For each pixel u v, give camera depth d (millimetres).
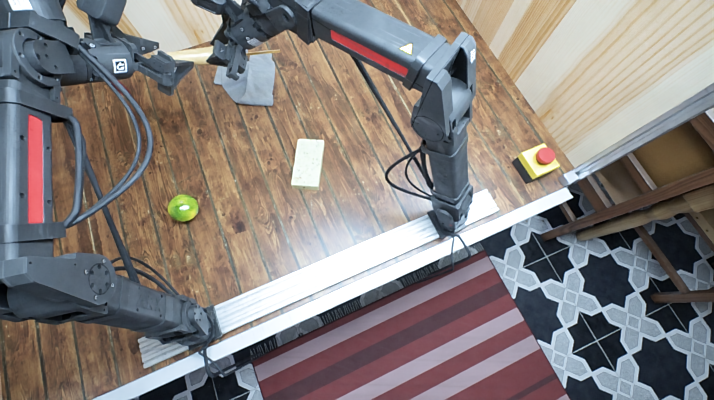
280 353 1451
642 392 1429
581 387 1431
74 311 357
